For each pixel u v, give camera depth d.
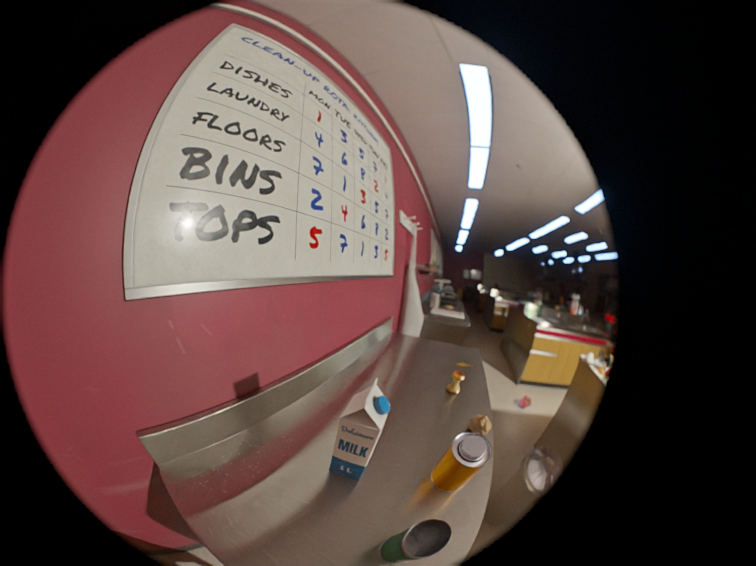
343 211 0.612
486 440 0.188
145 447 0.193
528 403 0.848
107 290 0.182
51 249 0.078
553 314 1.167
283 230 0.433
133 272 0.210
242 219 0.348
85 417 0.112
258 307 0.424
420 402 0.493
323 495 0.224
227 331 0.370
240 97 0.252
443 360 0.754
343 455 0.262
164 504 0.179
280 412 0.480
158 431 0.227
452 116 0.766
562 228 1.134
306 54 0.324
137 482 0.151
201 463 0.257
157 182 0.207
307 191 0.471
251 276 0.387
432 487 0.189
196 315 0.316
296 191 0.442
